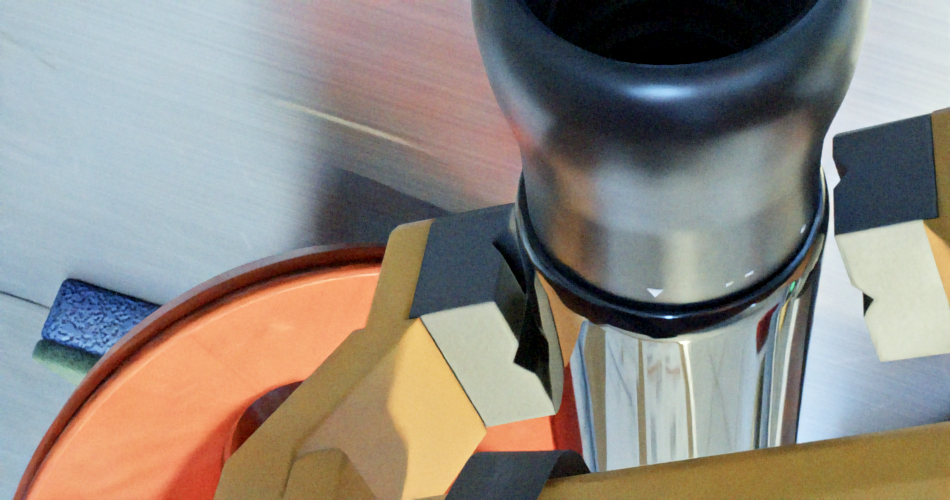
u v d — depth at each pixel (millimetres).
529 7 130
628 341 146
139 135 368
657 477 125
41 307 683
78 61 329
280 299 361
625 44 145
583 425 166
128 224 467
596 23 143
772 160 125
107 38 308
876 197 151
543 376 171
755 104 119
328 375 163
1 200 496
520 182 153
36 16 310
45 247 549
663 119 119
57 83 350
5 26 323
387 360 162
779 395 161
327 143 325
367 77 280
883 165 153
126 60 318
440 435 170
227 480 156
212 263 479
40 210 491
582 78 119
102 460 367
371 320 167
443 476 171
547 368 165
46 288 637
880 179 152
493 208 174
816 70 120
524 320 172
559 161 128
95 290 587
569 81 120
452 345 167
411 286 169
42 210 490
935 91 212
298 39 274
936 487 113
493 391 171
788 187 134
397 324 165
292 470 153
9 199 491
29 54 336
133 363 326
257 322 370
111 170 410
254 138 339
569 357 156
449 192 329
